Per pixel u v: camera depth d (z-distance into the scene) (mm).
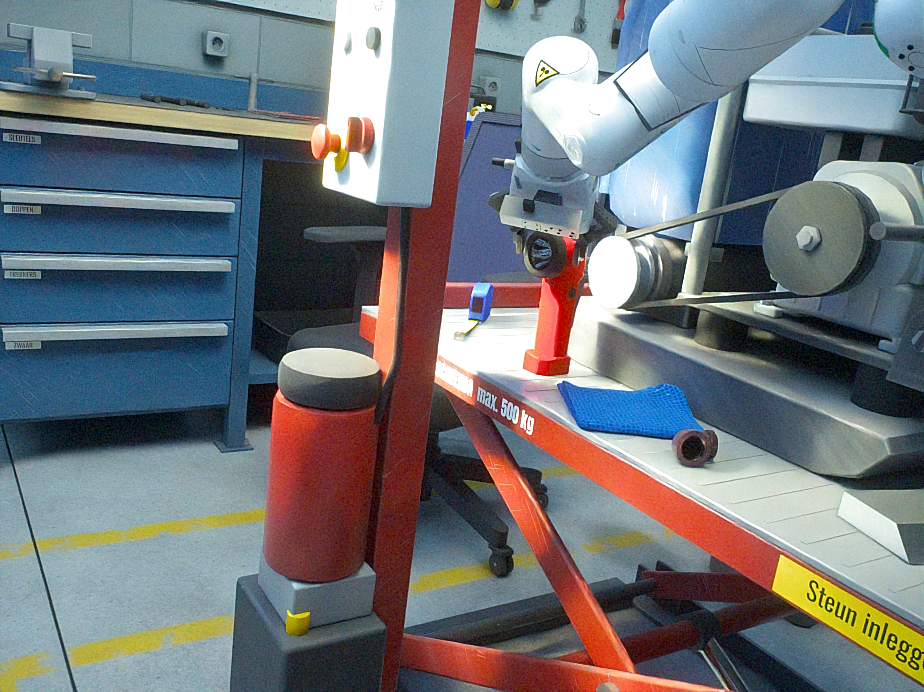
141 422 2494
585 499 2357
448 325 1333
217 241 2193
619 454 895
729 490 823
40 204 1955
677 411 1015
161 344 2193
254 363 2510
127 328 2107
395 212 1026
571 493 2385
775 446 933
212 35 2670
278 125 2149
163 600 1654
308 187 3031
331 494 1005
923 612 639
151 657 1486
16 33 1778
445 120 982
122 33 2584
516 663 1171
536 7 3261
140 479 2139
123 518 1940
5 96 1823
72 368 2094
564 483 2447
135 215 2070
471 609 1757
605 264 1180
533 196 982
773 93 1021
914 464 901
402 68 887
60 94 1868
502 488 1220
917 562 717
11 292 1975
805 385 975
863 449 847
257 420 2622
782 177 1185
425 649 1382
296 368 984
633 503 880
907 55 499
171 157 2076
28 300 1999
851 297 946
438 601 1770
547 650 1651
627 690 988
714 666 1259
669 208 1139
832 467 876
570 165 914
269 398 2825
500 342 1268
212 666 1483
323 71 2941
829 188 890
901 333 907
